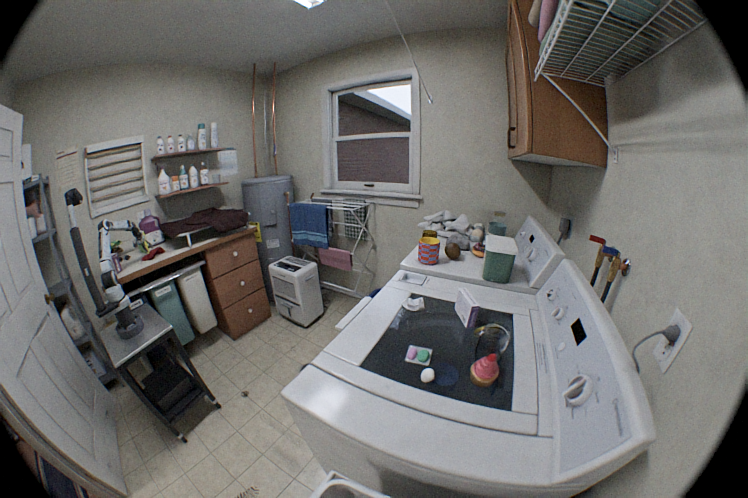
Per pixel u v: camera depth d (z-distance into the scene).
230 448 0.798
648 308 0.244
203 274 1.535
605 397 0.188
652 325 0.215
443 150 1.542
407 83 1.553
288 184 2.020
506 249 0.767
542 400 0.326
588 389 0.230
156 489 0.351
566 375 0.326
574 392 0.254
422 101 1.487
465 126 1.408
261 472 0.708
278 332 1.827
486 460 0.242
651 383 0.152
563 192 0.979
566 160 0.626
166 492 0.370
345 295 2.416
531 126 0.610
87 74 0.484
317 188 2.197
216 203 1.916
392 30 1.286
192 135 1.537
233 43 1.180
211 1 0.620
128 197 1.140
